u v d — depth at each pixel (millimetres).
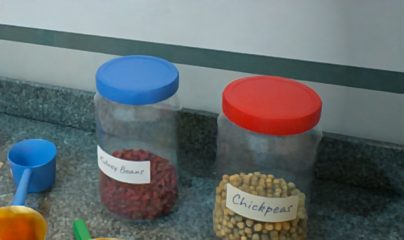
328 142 728
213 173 780
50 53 898
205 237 664
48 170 756
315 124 562
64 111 915
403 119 686
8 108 972
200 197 734
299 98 580
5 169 823
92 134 898
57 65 902
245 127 565
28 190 763
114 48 839
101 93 652
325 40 692
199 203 723
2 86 957
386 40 660
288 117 545
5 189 777
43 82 929
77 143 876
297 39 707
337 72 701
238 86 614
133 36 815
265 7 710
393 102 684
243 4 721
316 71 712
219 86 784
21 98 948
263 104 573
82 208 729
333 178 745
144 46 814
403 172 698
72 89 899
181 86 812
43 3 866
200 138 816
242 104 576
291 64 724
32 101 939
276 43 722
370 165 714
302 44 707
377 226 663
